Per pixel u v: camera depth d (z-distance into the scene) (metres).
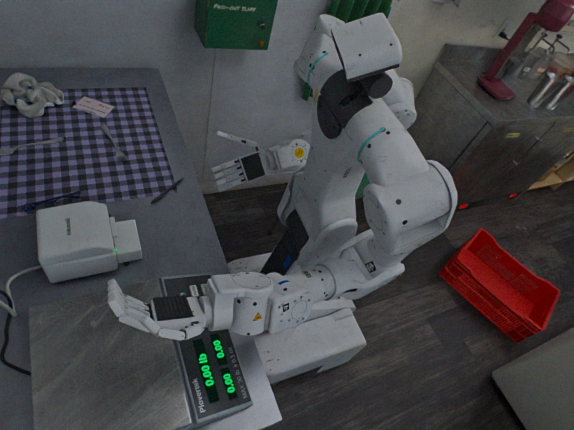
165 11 1.355
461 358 2.022
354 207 0.932
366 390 1.780
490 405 1.895
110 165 1.114
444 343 2.053
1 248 0.878
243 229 2.176
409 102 0.965
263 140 2.107
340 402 1.714
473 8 1.925
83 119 1.200
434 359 1.976
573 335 1.555
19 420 0.689
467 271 2.177
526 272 2.327
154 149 1.200
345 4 1.559
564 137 2.387
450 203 0.636
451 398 1.865
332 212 0.910
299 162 1.118
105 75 1.364
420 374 1.903
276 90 1.856
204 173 2.128
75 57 1.358
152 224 1.028
